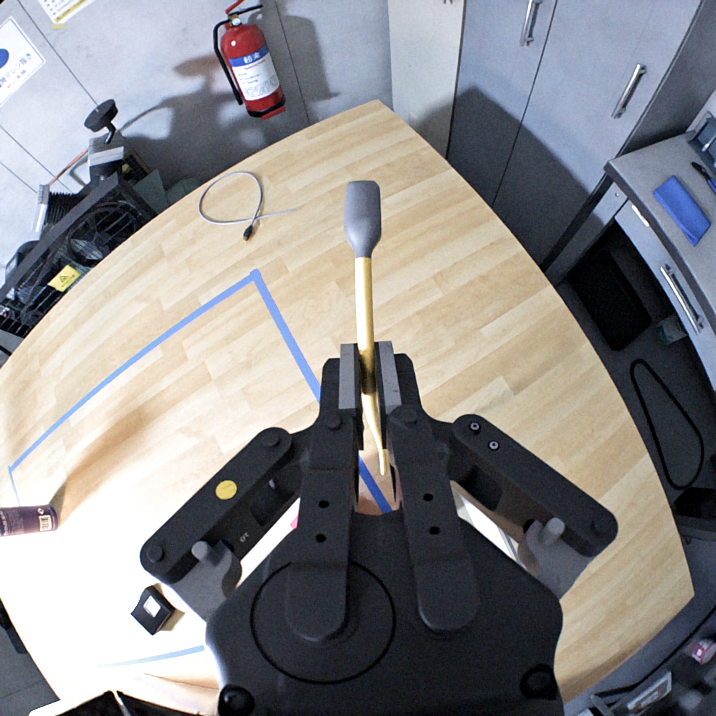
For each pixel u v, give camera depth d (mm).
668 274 570
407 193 620
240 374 574
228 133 1236
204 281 617
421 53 987
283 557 77
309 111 1339
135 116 906
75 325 634
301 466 106
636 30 310
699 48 248
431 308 570
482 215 599
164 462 554
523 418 521
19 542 538
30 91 515
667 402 1069
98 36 528
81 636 479
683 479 993
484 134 1044
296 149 668
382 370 128
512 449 96
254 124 1263
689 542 1063
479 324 558
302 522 79
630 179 553
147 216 894
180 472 548
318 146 664
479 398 534
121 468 558
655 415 1066
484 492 108
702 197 534
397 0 826
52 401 602
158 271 634
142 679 431
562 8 415
